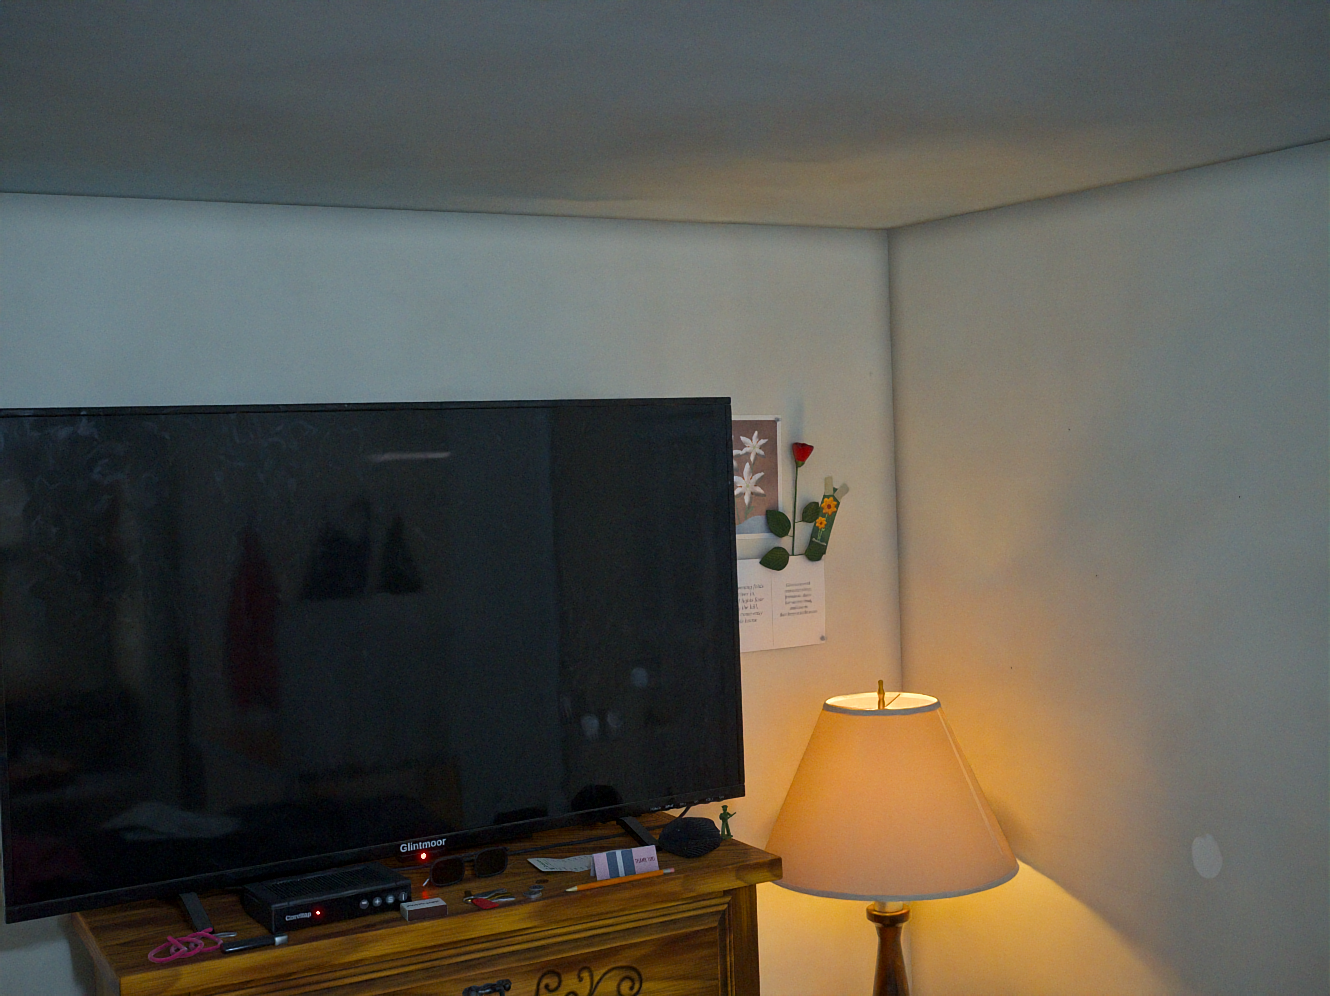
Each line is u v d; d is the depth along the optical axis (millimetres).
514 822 2365
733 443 2842
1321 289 2233
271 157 2047
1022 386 2724
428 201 2468
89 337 2324
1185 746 2469
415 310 2559
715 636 2547
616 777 2455
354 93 1699
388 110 1783
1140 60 1689
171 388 2379
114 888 2072
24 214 2281
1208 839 2440
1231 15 1531
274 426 2177
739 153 2117
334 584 2222
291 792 2192
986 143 2116
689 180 2330
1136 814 2557
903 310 2971
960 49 1612
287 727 2189
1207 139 2163
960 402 2854
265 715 2173
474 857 2262
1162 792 2511
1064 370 2642
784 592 2889
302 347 2472
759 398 2868
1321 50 1683
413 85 1673
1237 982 2409
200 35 1463
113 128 1842
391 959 2080
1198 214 2402
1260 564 2338
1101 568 2594
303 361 2473
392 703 2267
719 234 2826
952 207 2726
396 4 1389
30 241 2285
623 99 1767
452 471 2312
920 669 2978
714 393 2823
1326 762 2262
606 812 2443
